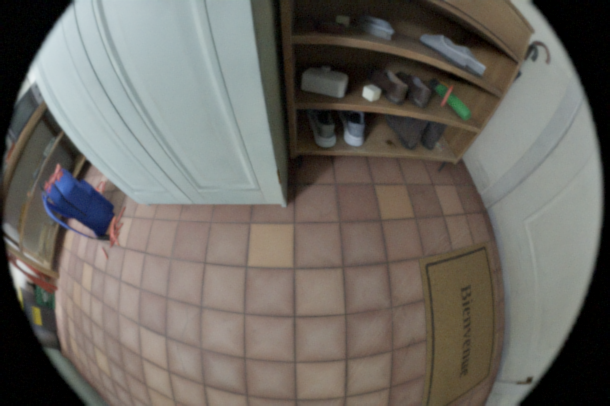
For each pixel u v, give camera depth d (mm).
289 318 493
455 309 450
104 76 151
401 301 502
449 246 584
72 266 455
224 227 642
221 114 304
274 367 406
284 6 236
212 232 632
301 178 744
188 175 459
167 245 598
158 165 412
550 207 233
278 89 430
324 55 587
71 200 368
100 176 797
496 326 353
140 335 394
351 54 575
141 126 285
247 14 151
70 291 365
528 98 265
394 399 305
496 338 321
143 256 566
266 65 264
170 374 334
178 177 463
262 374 390
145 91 221
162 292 504
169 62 190
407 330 448
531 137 314
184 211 672
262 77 251
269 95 310
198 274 552
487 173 642
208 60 204
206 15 140
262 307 509
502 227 531
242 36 179
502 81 279
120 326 387
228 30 167
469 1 109
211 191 538
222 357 411
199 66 213
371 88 461
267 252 600
